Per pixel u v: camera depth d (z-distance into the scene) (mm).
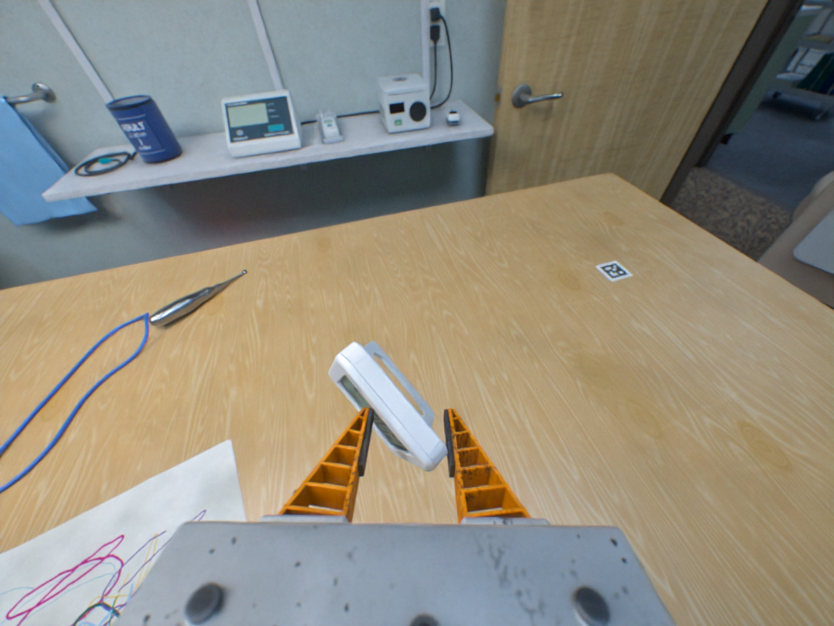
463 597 63
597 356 467
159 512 360
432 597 63
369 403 130
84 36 845
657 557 310
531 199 773
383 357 179
